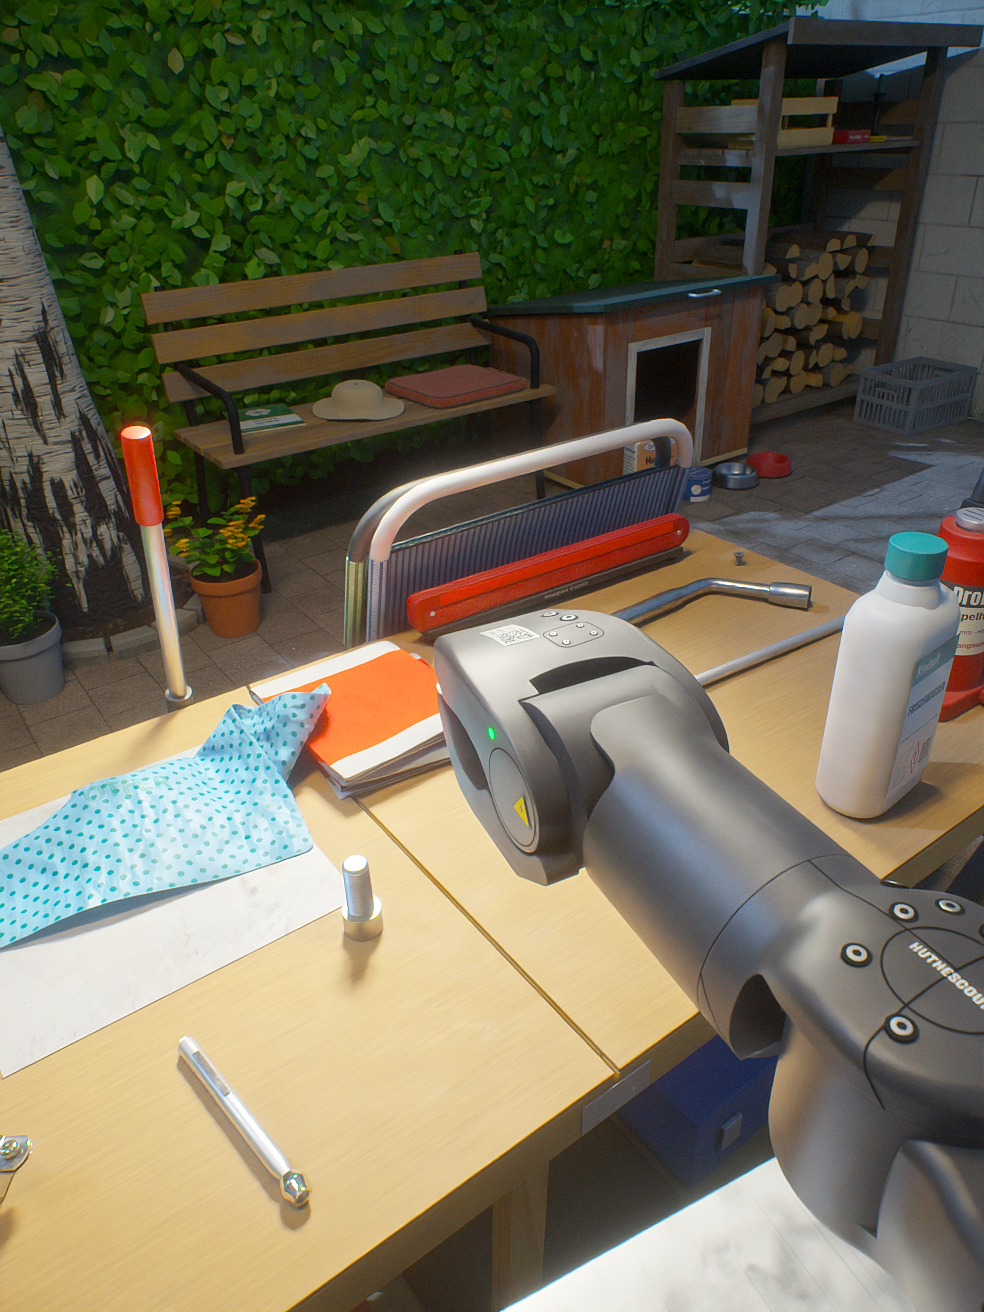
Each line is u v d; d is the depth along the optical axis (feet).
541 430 11.891
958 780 2.795
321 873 2.520
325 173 10.542
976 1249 0.610
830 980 0.729
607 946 2.278
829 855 0.869
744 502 11.523
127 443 2.604
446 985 2.190
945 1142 0.665
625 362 10.784
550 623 1.303
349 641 3.710
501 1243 2.228
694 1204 1.633
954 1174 0.649
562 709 1.082
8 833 2.697
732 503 11.504
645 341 10.787
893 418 14.299
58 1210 1.760
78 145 9.115
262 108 9.873
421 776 2.881
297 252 10.786
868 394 14.187
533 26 11.304
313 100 10.238
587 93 12.108
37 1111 1.938
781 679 3.310
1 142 7.140
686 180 12.580
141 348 10.190
